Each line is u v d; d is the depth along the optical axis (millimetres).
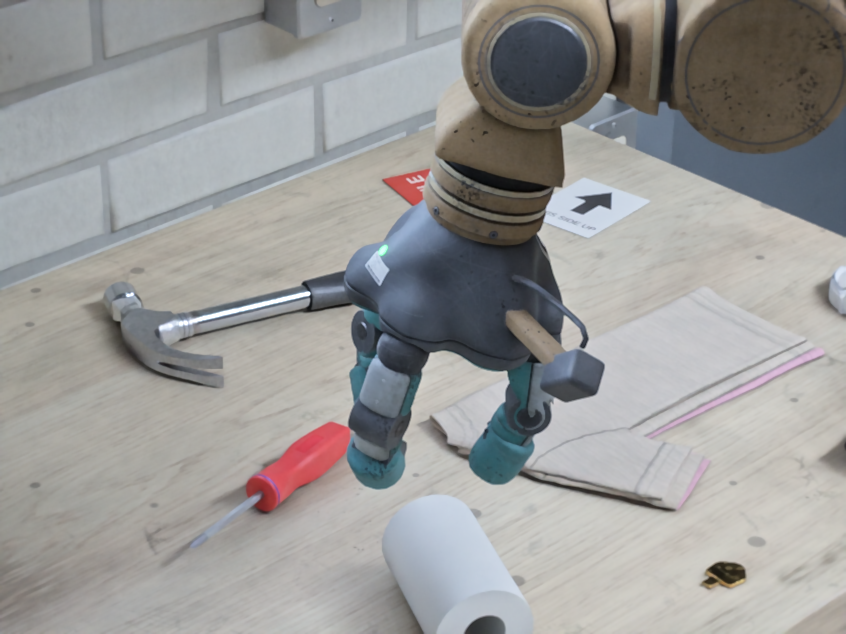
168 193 1819
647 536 1434
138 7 1725
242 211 1842
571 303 1708
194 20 1770
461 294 1036
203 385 1595
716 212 1849
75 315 1684
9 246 1725
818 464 1511
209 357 1584
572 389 994
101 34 1714
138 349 1613
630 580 1392
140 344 1608
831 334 1669
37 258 1752
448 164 1034
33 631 1340
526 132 1006
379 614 1359
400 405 1046
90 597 1371
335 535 1432
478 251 1034
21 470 1495
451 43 1994
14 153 1694
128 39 1730
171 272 1746
